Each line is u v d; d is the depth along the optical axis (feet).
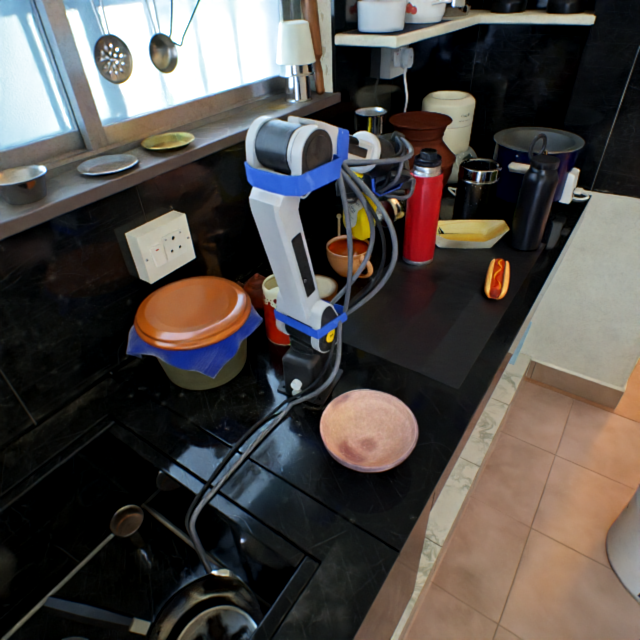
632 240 4.547
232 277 3.435
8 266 2.109
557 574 4.165
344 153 1.964
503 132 4.330
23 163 2.389
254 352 2.888
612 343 5.220
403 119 4.196
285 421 2.440
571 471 4.984
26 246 2.146
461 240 3.905
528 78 4.678
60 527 2.420
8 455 2.339
